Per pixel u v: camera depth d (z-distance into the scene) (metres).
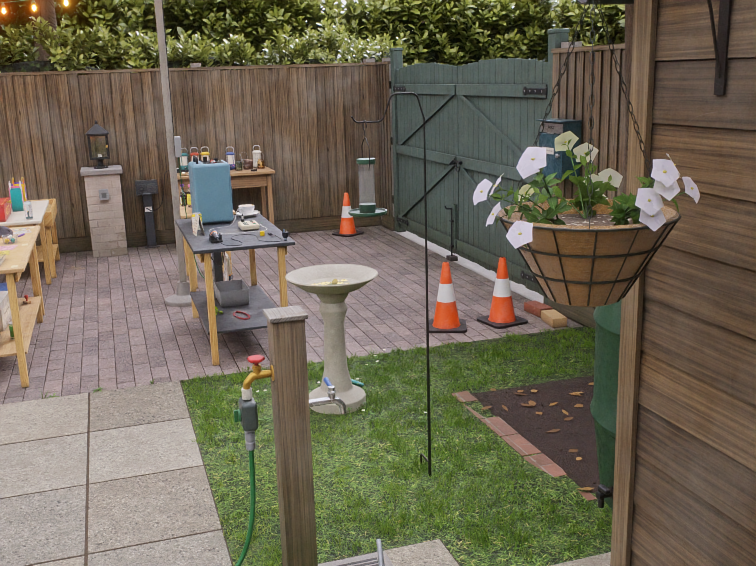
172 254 8.353
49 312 6.372
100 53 9.176
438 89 7.619
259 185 8.519
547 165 5.548
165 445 3.972
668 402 1.704
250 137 8.900
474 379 4.698
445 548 3.037
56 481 3.648
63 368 5.114
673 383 1.686
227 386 4.714
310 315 6.066
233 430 4.100
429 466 3.576
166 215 8.820
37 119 8.228
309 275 4.376
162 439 4.039
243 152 8.910
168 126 6.203
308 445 2.692
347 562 2.968
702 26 1.497
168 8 14.479
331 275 4.411
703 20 1.494
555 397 4.385
